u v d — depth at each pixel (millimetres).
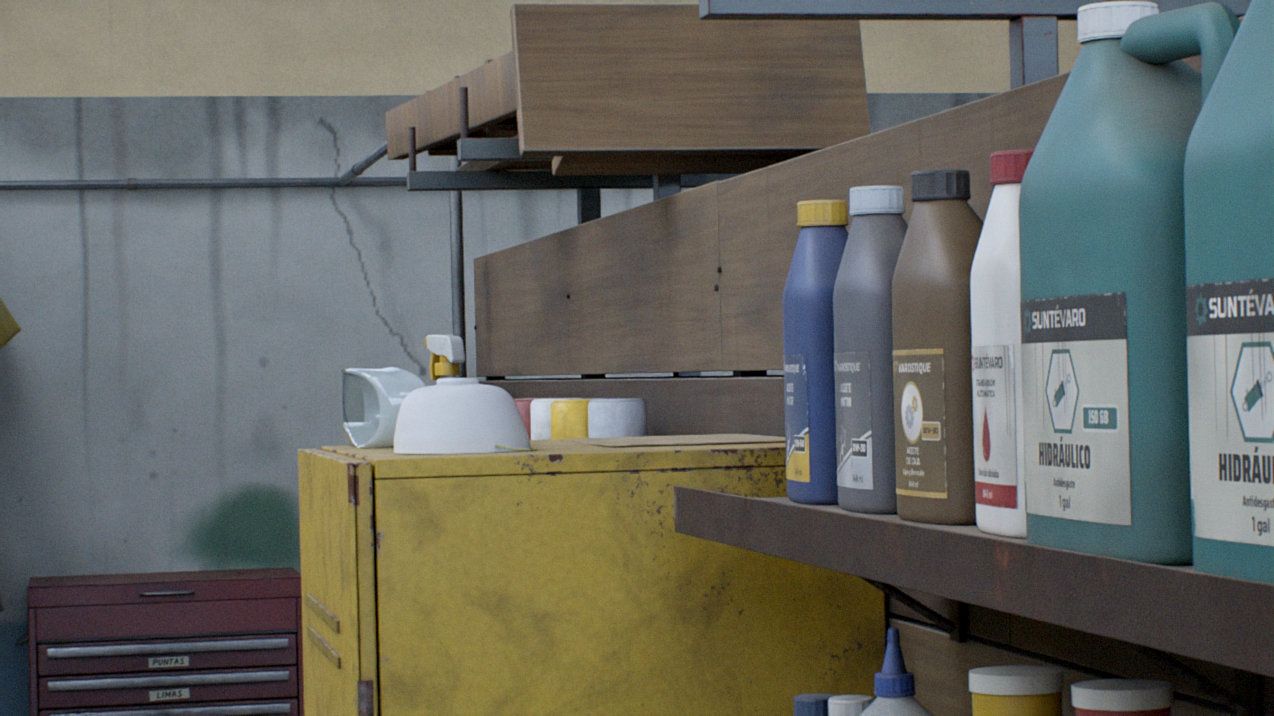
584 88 3058
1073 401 1402
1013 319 1572
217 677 5863
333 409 6306
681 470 2249
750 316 2730
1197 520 1247
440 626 2208
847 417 1906
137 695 5859
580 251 3634
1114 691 1503
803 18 1969
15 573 6162
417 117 3743
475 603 2214
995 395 1595
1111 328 1356
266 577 5915
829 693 2272
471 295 6371
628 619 2239
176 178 6240
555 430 3045
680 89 3079
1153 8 1472
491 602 2217
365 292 6322
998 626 2015
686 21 3103
